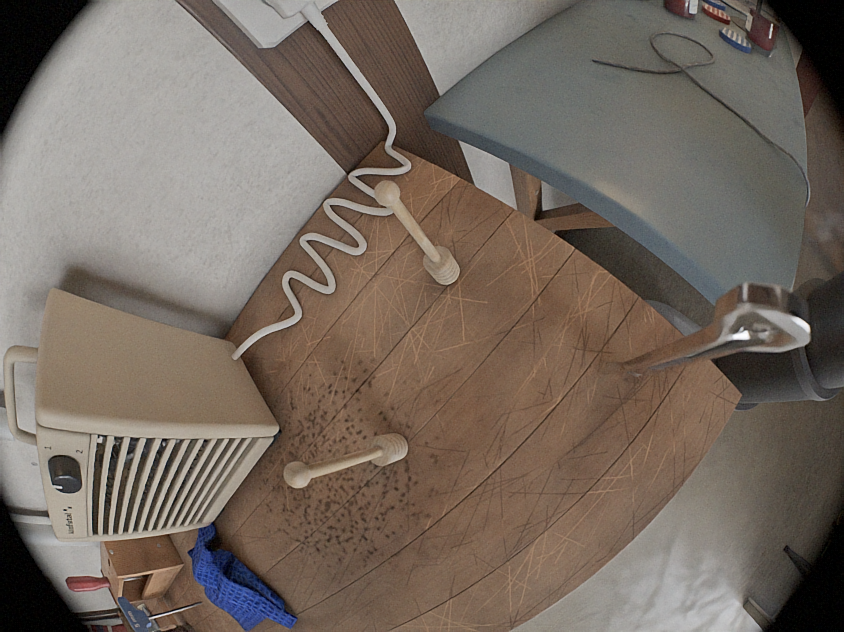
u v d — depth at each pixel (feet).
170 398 0.517
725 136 0.589
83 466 0.290
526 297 0.692
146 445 0.595
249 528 0.794
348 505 0.708
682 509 2.207
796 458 1.582
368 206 0.918
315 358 0.847
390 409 0.736
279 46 0.526
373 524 0.674
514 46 0.969
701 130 0.628
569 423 0.594
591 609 2.185
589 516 0.522
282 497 0.779
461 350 0.714
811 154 1.885
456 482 0.641
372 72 0.764
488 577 0.550
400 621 0.570
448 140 1.204
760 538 1.496
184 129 0.511
